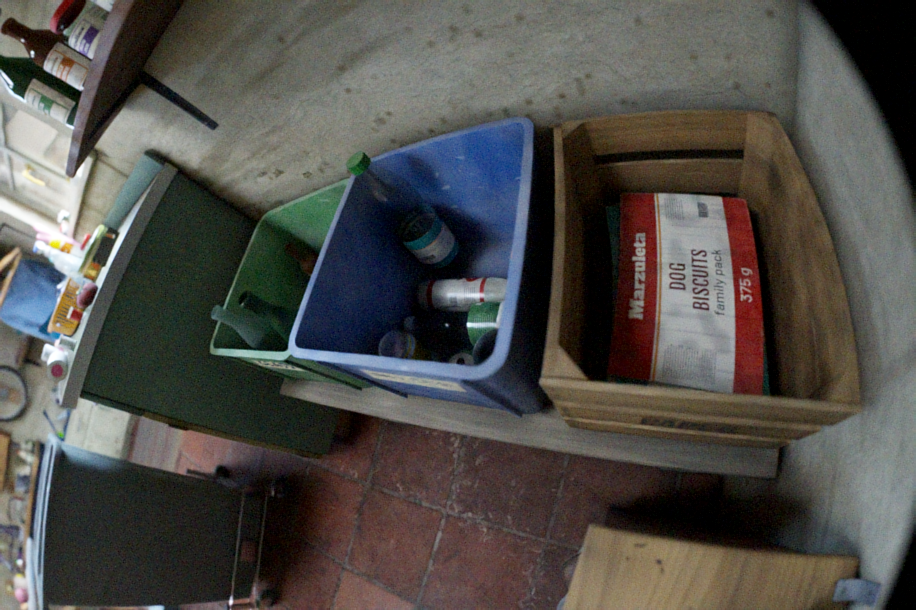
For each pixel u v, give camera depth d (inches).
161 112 20.62
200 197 30.15
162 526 36.14
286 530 50.88
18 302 66.06
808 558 4.12
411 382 19.04
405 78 15.64
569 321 13.26
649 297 13.62
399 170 21.59
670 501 23.48
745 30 4.65
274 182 28.17
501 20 10.68
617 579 8.34
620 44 9.26
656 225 14.04
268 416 38.53
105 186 32.64
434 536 36.93
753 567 5.48
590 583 8.83
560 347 11.36
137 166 26.74
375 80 16.21
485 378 12.31
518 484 33.45
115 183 31.80
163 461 86.41
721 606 5.71
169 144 24.54
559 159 13.65
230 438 35.58
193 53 15.17
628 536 8.67
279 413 39.64
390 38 13.28
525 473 33.40
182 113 20.72
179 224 29.00
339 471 48.43
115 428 106.30
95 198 35.87
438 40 12.77
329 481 48.84
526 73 13.06
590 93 12.58
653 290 13.56
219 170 27.61
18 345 88.29
